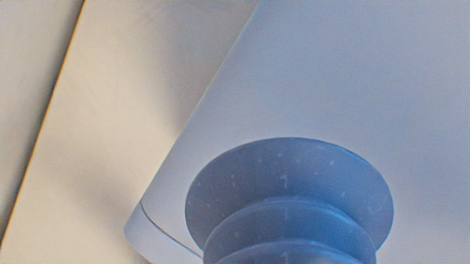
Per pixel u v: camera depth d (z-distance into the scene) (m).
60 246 0.372
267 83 0.180
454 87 0.171
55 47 0.372
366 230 0.072
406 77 0.172
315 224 0.065
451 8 0.167
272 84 0.180
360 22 0.172
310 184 0.068
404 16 0.169
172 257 0.197
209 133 0.188
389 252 0.184
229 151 0.071
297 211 0.065
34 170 0.365
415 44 0.170
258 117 0.183
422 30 0.169
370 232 0.073
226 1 0.324
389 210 0.074
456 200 0.177
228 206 0.071
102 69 0.344
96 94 0.348
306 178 0.068
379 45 0.172
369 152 0.179
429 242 0.181
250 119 0.183
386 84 0.174
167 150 0.347
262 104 0.182
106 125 0.351
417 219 0.180
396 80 0.173
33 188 0.368
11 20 0.308
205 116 0.190
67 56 0.347
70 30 0.382
